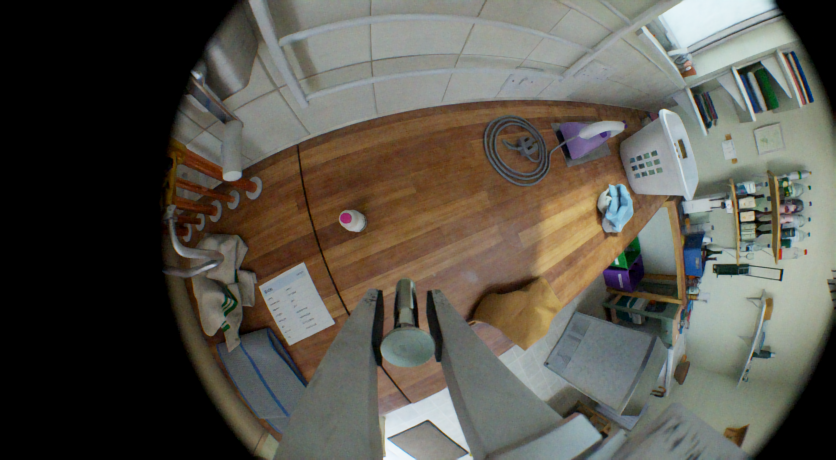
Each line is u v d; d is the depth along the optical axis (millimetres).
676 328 1222
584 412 1616
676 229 1177
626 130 839
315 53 133
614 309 1889
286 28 74
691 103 727
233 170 74
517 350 1415
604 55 378
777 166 569
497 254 438
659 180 625
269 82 114
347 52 165
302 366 206
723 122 857
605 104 773
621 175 740
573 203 572
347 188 306
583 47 294
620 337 1207
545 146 537
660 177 616
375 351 52
